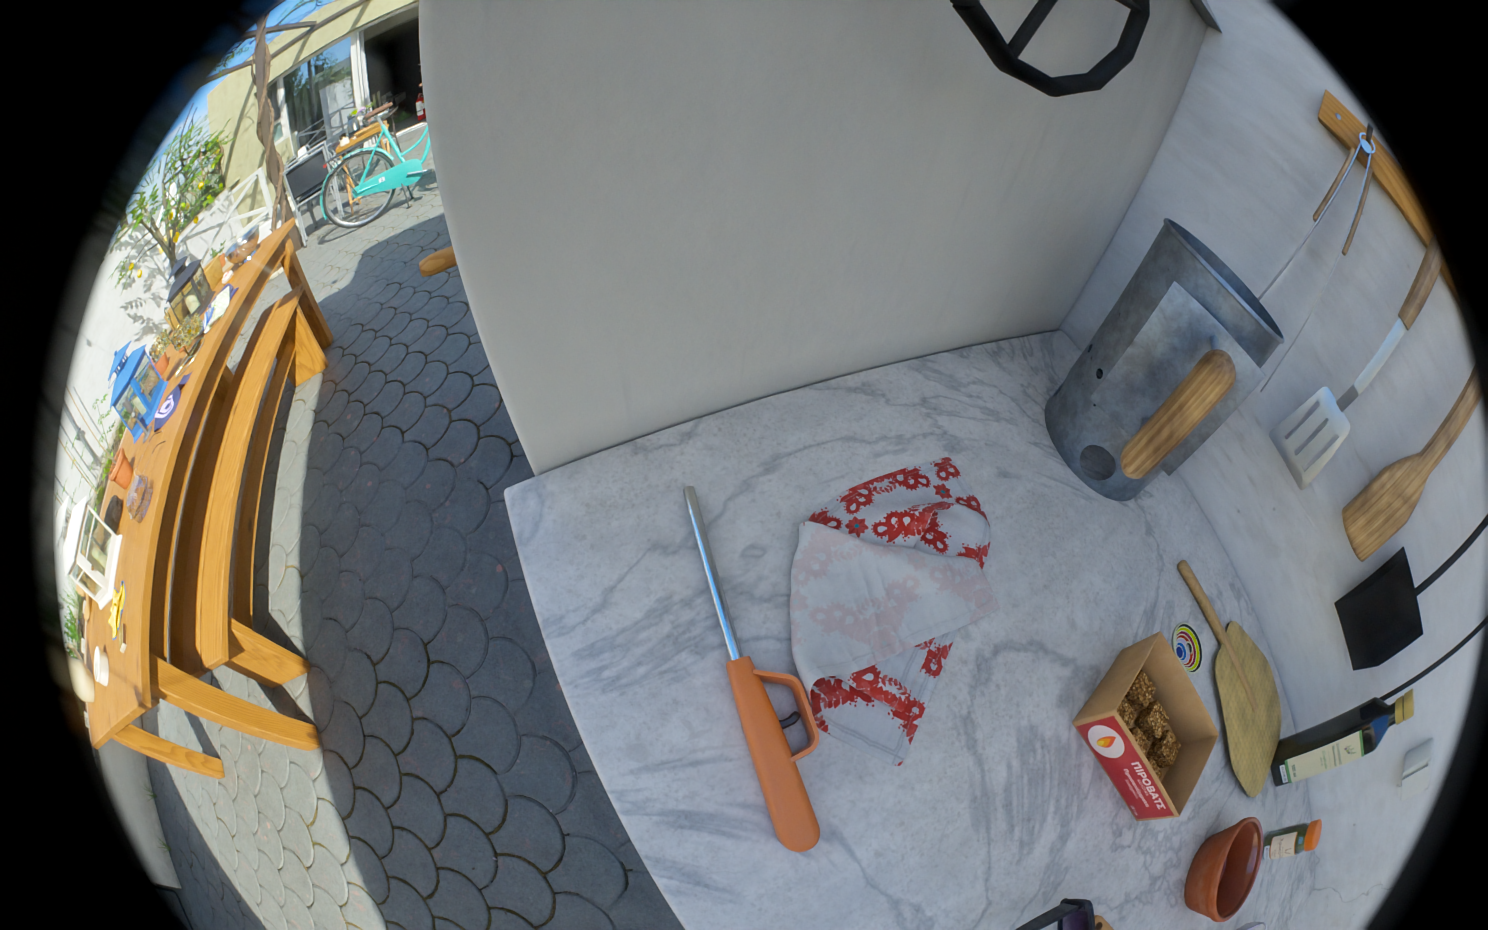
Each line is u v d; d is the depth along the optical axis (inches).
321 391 54.82
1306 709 12.31
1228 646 14.41
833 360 17.70
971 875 10.30
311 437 50.41
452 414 55.62
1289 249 8.53
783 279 13.14
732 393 16.64
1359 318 6.07
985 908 9.73
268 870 19.22
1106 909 9.36
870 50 7.08
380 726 35.68
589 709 11.58
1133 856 10.35
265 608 36.97
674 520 14.59
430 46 3.23
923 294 16.49
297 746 28.66
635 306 11.55
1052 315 22.31
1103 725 11.52
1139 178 13.91
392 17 84.15
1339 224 4.76
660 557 13.96
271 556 40.45
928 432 17.73
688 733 11.69
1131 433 13.97
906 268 14.86
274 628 36.31
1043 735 12.58
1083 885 9.95
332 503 46.34
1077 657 14.00
